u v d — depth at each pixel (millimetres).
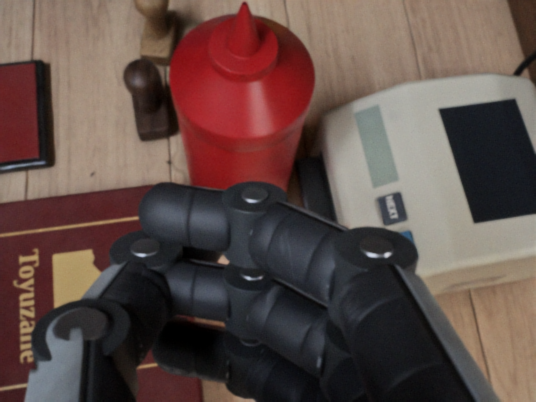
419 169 372
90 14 532
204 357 158
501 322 457
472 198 363
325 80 525
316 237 122
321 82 523
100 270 396
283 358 152
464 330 453
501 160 374
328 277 119
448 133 378
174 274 148
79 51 518
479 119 383
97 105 500
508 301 464
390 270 110
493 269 377
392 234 123
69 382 109
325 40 540
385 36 546
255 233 130
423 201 365
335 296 120
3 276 390
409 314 99
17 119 476
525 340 454
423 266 356
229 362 157
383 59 537
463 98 389
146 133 474
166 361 160
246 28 265
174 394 371
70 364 113
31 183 471
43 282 390
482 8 565
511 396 438
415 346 92
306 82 304
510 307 462
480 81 395
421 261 357
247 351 155
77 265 395
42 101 486
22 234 401
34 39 519
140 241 155
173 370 161
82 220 407
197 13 541
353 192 387
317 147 438
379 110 392
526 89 409
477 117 384
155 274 145
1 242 398
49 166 473
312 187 423
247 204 133
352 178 390
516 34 557
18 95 483
